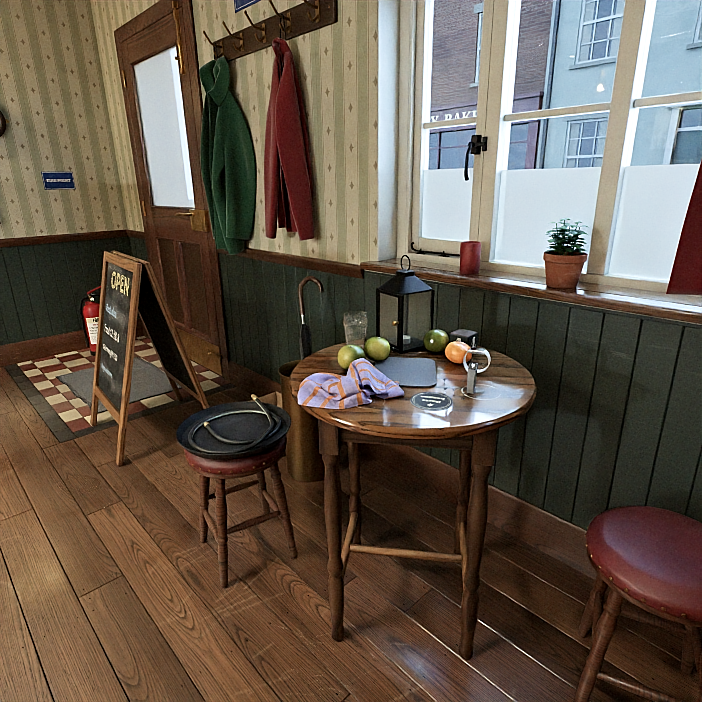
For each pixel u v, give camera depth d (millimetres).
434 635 1366
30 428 2585
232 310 2913
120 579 1582
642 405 1332
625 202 1373
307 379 1157
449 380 1197
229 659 1309
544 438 1577
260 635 1377
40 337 3624
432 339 1361
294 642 1354
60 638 1380
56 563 1655
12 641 1373
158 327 2412
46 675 1276
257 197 2443
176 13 2537
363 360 1196
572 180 1463
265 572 1599
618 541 1058
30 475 2163
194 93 2612
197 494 2008
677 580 954
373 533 1766
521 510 1691
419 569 1599
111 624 1421
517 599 1478
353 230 1996
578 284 1441
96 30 3397
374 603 1474
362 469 2159
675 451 1298
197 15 2450
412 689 1223
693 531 1080
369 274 1988
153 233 3462
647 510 1154
